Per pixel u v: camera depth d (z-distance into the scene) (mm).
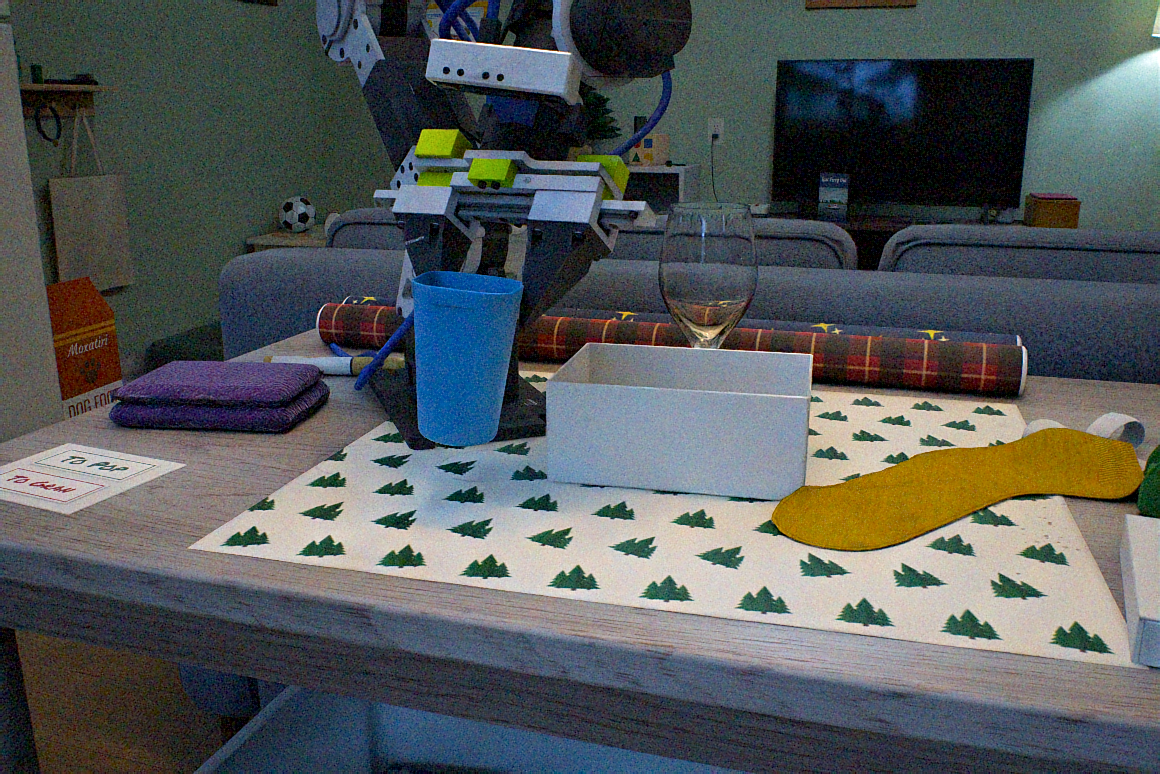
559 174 623
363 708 1138
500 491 655
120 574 554
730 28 4203
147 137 3735
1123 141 3865
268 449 738
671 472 649
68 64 3345
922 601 505
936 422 800
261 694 1417
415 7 837
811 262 1232
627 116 4429
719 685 458
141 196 3732
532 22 656
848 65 3922
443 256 647
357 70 827
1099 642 464
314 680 583
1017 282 1044
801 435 623
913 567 543
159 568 546
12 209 2284
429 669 555
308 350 1049
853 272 1107
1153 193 3879
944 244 1190
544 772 1099
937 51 3986
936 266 1186
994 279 1062
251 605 531
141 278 3768
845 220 3898
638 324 965
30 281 2350
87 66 3426
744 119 4281
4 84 2233
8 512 619
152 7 3699
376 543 575
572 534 588
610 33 597
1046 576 531
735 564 548
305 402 805
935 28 3967
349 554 561
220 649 599
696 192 4327
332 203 4980
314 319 1214
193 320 4073
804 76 3982
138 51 3651
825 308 1035
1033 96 3922
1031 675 437
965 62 3792
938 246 1191
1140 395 878
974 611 494
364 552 563
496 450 735
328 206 4976
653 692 470
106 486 659
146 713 1661
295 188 4691
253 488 661
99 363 2988
